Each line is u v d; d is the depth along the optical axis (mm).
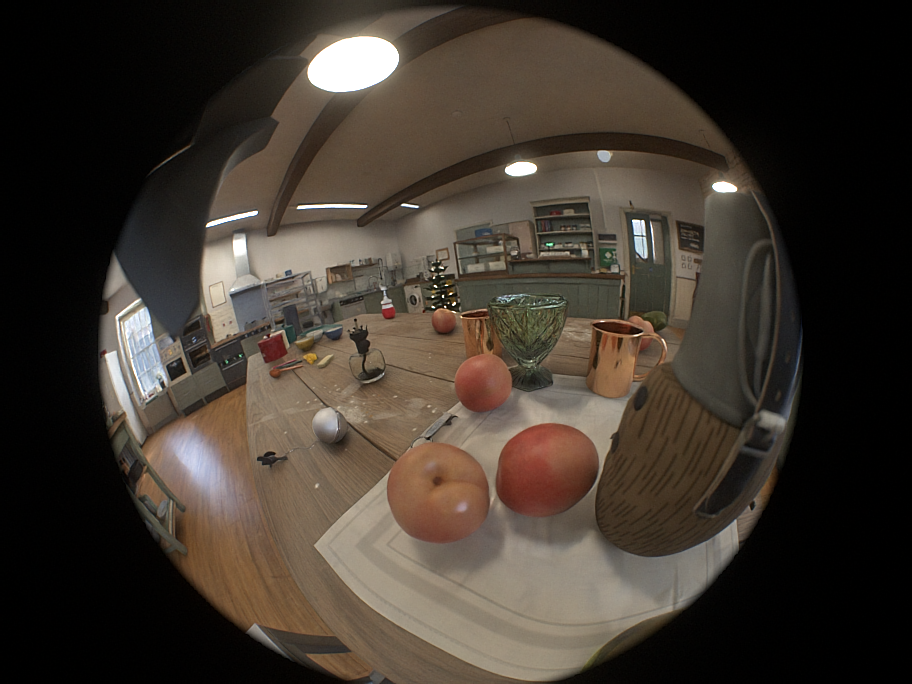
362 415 307
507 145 1942
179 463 636
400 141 1683
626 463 68
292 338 993
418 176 2831
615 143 1112
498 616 54
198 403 1750
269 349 676
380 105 932
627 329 257
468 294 2376
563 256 1558
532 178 2934
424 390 360
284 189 1623
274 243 2989
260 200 1739
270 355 683
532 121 1297
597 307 1583
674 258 1953
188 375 1576
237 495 682
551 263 1697
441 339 621
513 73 546
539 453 115
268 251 2932
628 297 2819
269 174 1301
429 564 102
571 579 67
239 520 515
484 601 68
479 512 105
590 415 229
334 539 116
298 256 3512
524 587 73
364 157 1857
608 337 228
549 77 493
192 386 1640
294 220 3071
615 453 79
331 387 412
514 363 409
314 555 96
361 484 183
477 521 104
